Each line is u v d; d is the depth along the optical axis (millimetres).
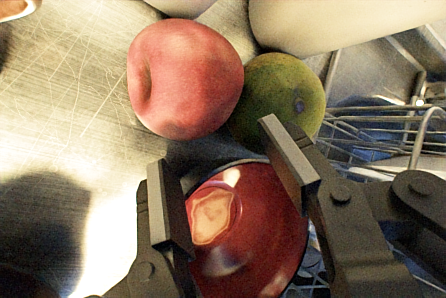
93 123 158
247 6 201
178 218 86
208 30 122
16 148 141
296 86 154
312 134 176
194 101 118
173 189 94
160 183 86
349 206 61
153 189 85
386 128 414
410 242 68
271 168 156
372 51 286
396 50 309
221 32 193
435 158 196
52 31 142
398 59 314
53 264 157
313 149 82
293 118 157
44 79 143
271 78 153
